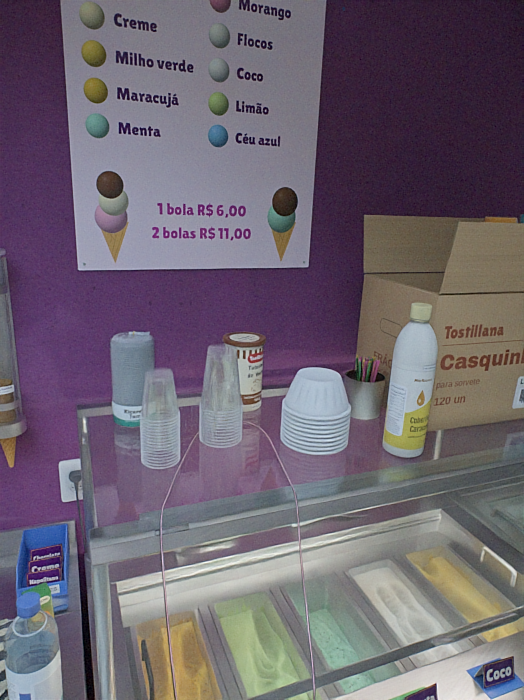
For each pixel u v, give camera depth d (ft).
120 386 3.312
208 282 4.216
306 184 4.260
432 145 4.613
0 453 4.000
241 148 3.979
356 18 4.033
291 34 3.870
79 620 3.548
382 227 4.004
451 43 4.392
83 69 3.444
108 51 3.466
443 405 3.450
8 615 3.568
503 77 4.678
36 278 3.730
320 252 4.512
